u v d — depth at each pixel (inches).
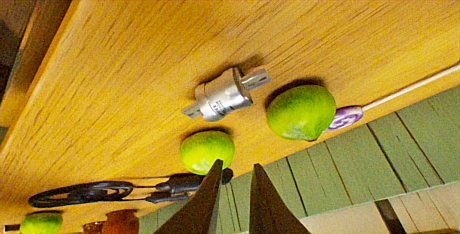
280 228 2.19
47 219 14.86
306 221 13.78
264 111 8.82
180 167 12.82
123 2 4.06
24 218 14.82
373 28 5.91
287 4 4.76
